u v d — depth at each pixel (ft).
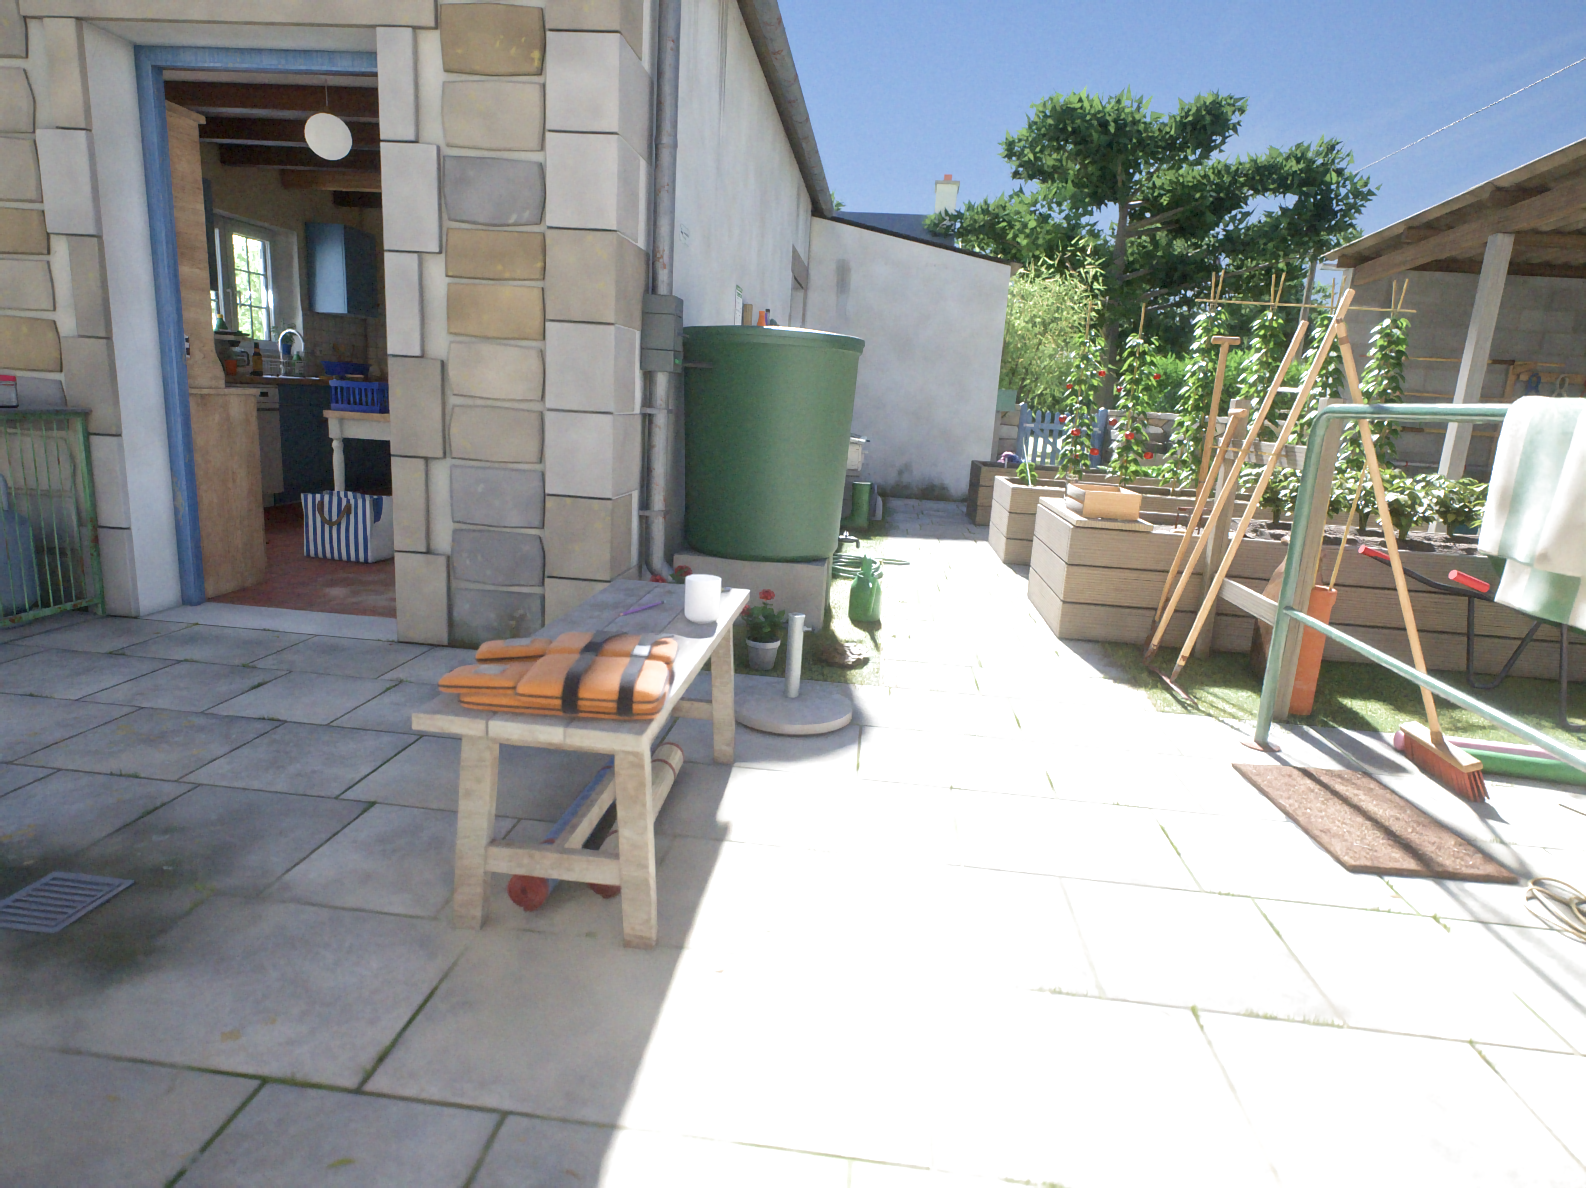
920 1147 3.908
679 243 12.348
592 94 9.263
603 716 4.652
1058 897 6.005
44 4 9.647
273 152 20.118
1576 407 5.187
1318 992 5.188
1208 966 5.346
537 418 10.068
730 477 11.966
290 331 22.160
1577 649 12.213
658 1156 3.778
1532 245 24.953
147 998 4.519
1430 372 29.050
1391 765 8.797
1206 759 8.647
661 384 11.011
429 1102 4.001
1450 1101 4.378
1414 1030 4.886
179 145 11.121
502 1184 3.600
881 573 16.813
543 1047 4.356
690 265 13.107
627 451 10.602
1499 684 11.891
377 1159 3.678
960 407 30.487
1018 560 18.950
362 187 22.174
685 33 11.755
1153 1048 4.617
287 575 13.853
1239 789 7.982
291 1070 4.115
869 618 13.200
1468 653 11.606
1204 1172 3.872
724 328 11.475
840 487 12.693
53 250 10.297
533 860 5.125
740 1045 4.451
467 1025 4.472
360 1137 3.779
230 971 4.758
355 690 9.057
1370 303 28.815
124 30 9.960
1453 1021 4.982
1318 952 5.561
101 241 10.195
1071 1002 4.938
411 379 10.080
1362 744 9.341
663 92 10.308
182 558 11.682
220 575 12.413
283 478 20.521
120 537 10.858
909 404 30.641
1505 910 6.202
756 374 11.549
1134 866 6.487
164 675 9.141
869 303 30.097
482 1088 4.081
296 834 6.195
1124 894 6.096
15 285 10.371
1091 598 12.753
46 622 10.589
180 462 11.407
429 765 7.425
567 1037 4.433
